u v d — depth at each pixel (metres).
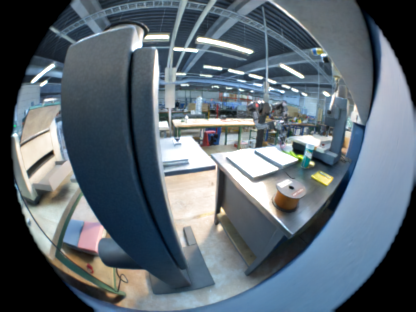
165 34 1.721
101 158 0.139
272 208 0.428
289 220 0.356
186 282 0.434
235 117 7.371
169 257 0.274
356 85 0.093
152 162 0.186
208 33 4.391
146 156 0.179
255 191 0.539
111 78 0.114
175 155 0.502
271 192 0.526
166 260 0.275
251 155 0.894
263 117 1.329
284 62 5.775
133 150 0.171
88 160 0.129
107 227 0.169
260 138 1.403
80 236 0.387
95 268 0.265
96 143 0.130
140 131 0.164
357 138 0.795
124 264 0.235
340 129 0.718
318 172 0.664
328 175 0.604
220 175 0.949
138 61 0.129
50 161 0.283
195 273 0.607
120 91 0.127
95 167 0.137
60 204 0.212
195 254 0.781
